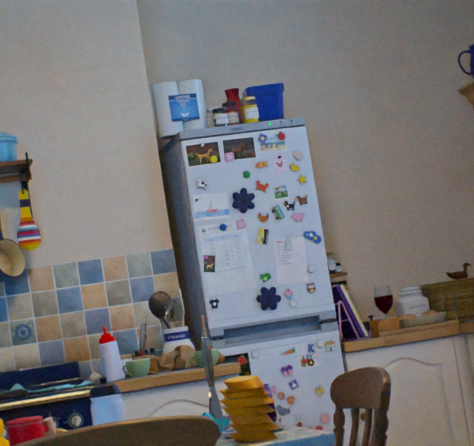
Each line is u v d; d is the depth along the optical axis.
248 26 6.558
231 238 5.802
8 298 5.664
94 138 5.829
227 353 5.742
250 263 5.808
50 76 5.816
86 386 5.147
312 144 6.564
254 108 5.923
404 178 6.651
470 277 6.387
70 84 5.832
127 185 5.838
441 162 6.704
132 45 5.913
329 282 5.879
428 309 6.338
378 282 6.561
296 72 6.587
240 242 5.809
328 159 6.574
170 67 6.448
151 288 5.804
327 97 6.608
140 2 6.450
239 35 6.543
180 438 2.763
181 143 5.803
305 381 5.805
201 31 6.502
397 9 6.743
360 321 5.947
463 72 6.785
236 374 5.242
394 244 6.601
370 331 5.959
